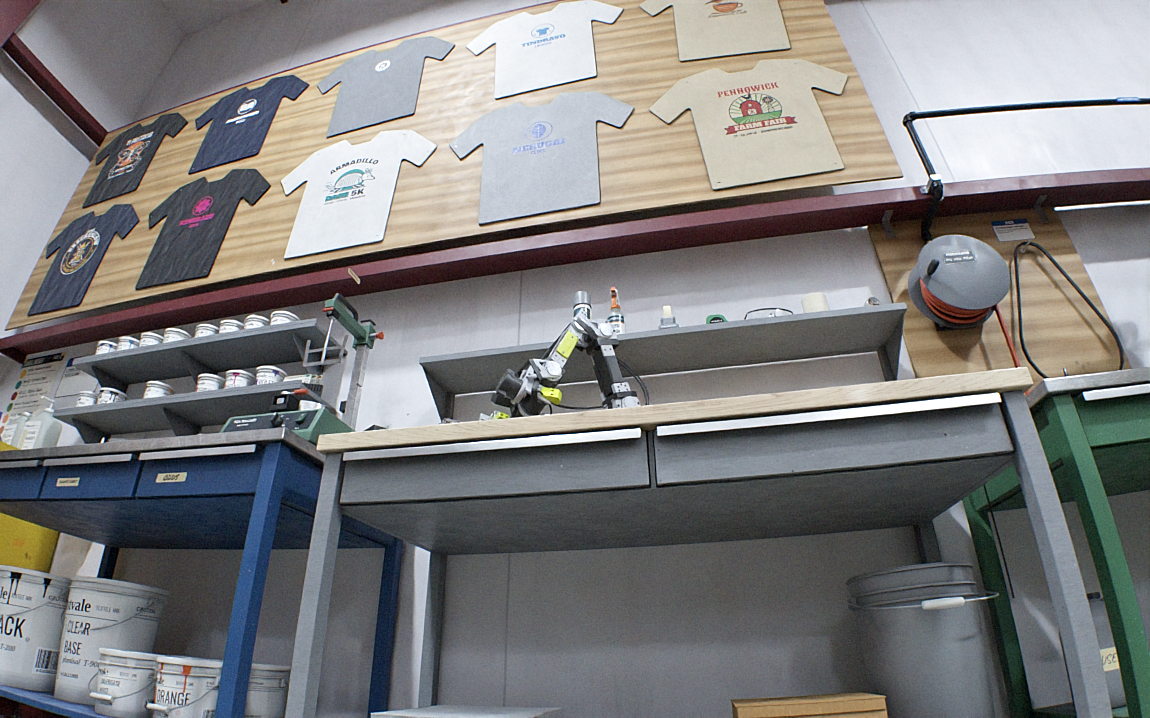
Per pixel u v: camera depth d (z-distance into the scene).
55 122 3.255
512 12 2.936
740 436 1.151
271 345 2.263
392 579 1.792
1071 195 1.908
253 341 2.232
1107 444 1.046
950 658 1.062
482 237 2.491
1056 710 1.168
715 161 2.119
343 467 1.315
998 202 1.965
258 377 2.147
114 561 2.080
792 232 2.143
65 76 3.311
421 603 1.810
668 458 1.161
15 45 2.761
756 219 1.996
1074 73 2.267
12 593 1.474
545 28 2.775
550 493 1.231
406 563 1.883
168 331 2.390
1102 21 2.392
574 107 2.431
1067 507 1.525
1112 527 0.963
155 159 3.097
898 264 1.981
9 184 2.941
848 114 2.113
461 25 2.982
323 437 1.323
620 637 1.645
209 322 2.633
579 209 2.157
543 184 2.246
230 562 2.017
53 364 2.793
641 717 1.534
